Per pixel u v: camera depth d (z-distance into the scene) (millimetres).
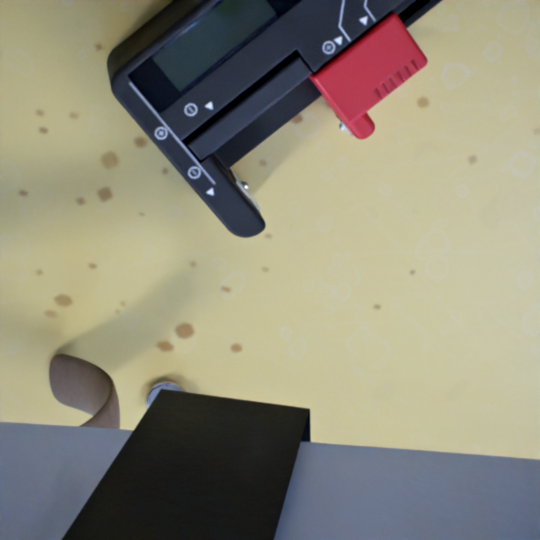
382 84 269
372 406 332
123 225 296
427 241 314
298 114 292
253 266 307
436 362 330
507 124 304
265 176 298
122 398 316
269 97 265
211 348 315
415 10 277
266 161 296
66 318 304
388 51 266
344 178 302
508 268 322
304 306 315
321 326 318
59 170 288
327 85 266
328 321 318
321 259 310
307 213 304
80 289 301
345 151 299
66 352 308
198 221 300
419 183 307
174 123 263
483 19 292
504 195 312
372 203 306
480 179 309
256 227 277
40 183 288
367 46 264
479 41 294
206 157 269
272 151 296
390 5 261
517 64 298
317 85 267
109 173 290
